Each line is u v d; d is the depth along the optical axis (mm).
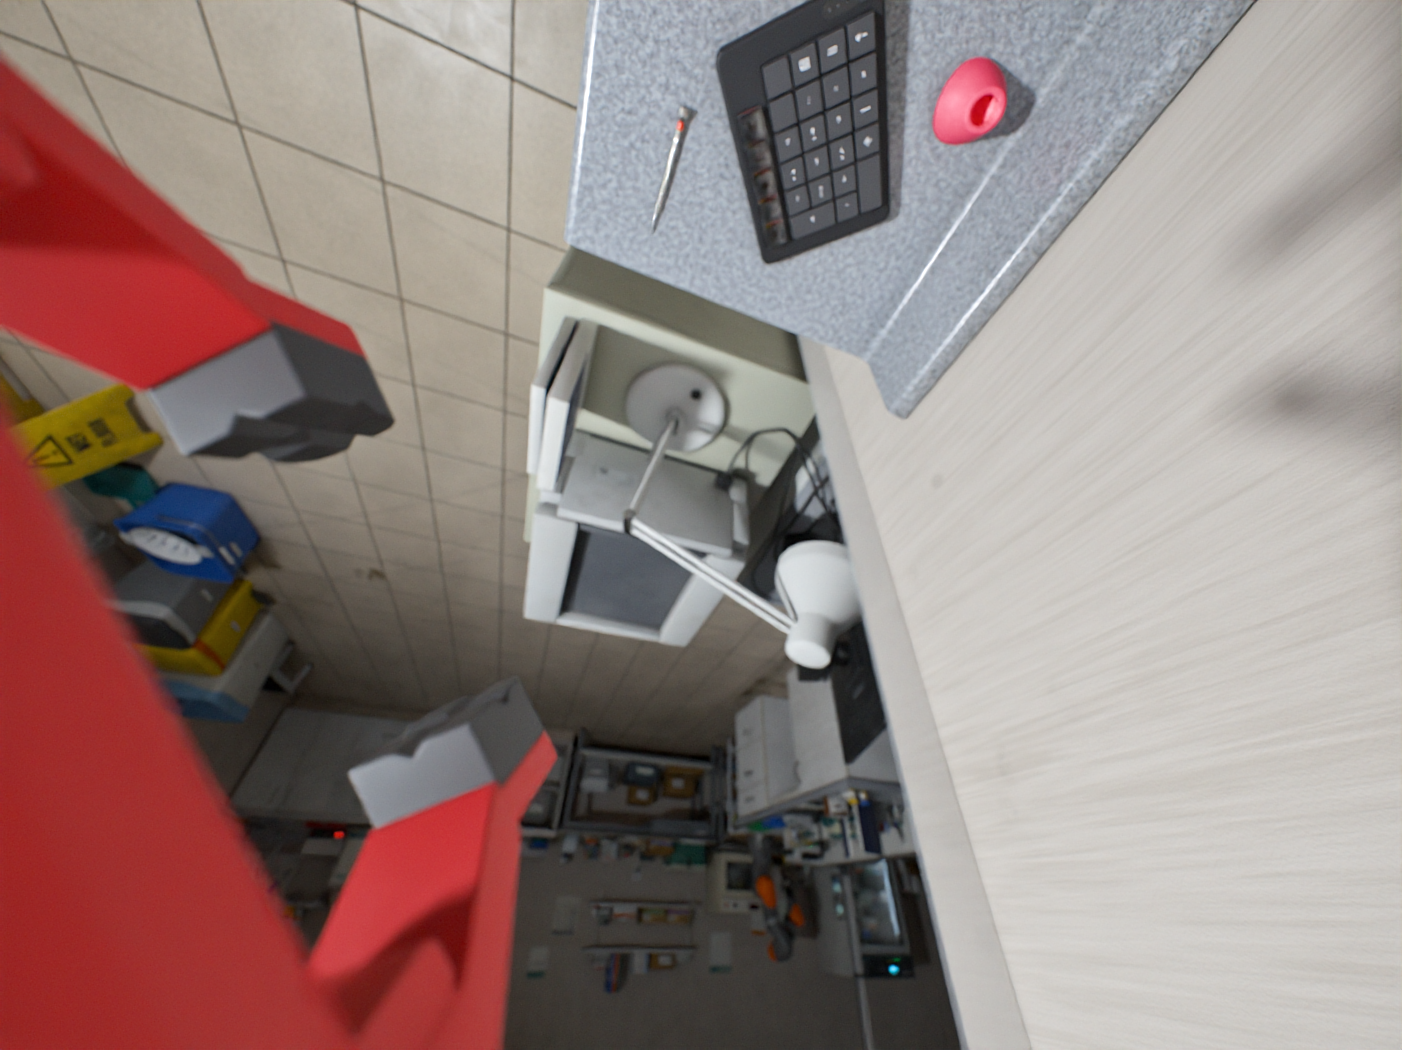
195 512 1878
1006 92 337
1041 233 321
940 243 412
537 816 4418
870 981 4574
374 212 1177
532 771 64
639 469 808
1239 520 199
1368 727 156
